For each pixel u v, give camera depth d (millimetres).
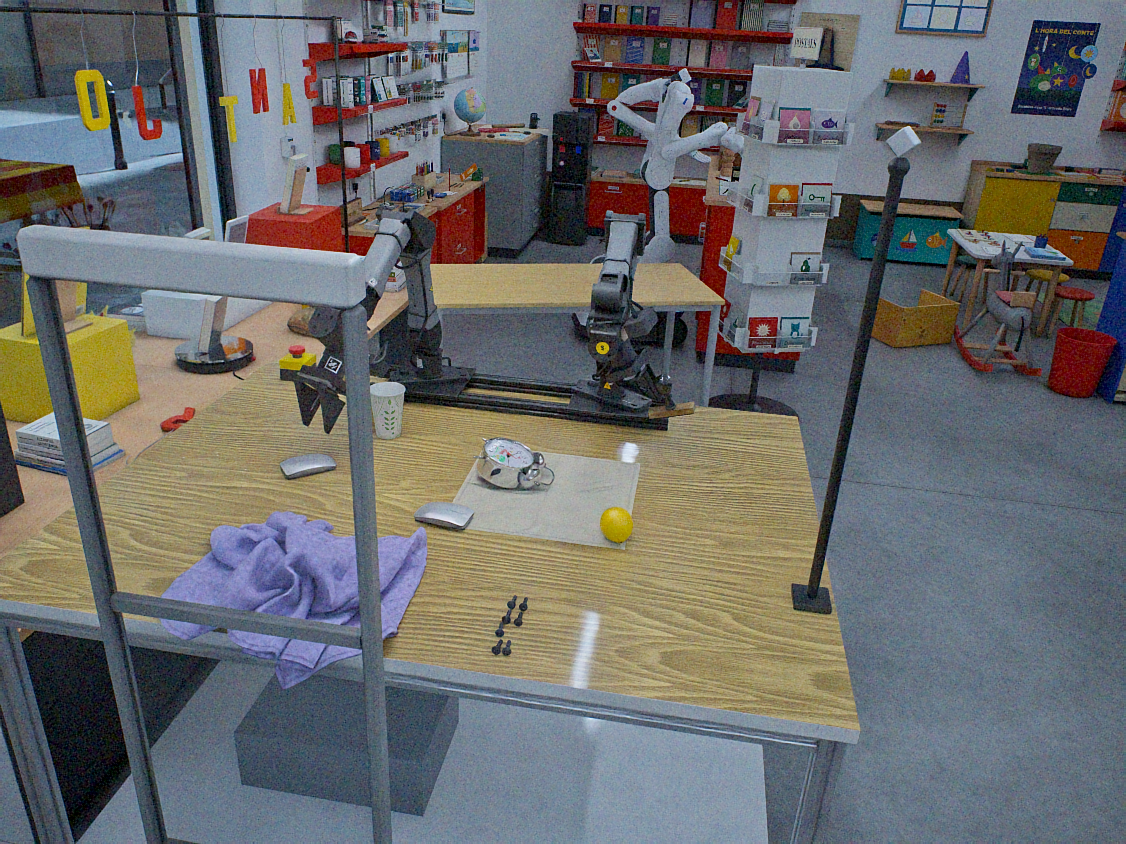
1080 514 3556
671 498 1725
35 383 2455
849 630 2791
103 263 860
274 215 3735
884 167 7501
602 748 1984
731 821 1817
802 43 3643
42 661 1782
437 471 1782
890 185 1148
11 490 2083
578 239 7412
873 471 3822
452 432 1952
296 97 4298
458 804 1824
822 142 3602
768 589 1458
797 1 7104
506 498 1693
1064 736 2406
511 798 1844
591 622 1356
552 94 7724
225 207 4130
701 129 7574
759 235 3777
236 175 4114
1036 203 6978
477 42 7174
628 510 1673
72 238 859
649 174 4866
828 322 5777
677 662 1280
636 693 1217
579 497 1710
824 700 1221
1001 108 7166
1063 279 5915
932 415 4424
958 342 5363
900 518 3458
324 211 3857
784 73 3504
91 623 1330
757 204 3716
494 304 3404
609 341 1749
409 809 1788
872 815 2131
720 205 4567
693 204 7494
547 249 7263
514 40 7596
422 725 1824
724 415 2109
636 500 1711
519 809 1820
